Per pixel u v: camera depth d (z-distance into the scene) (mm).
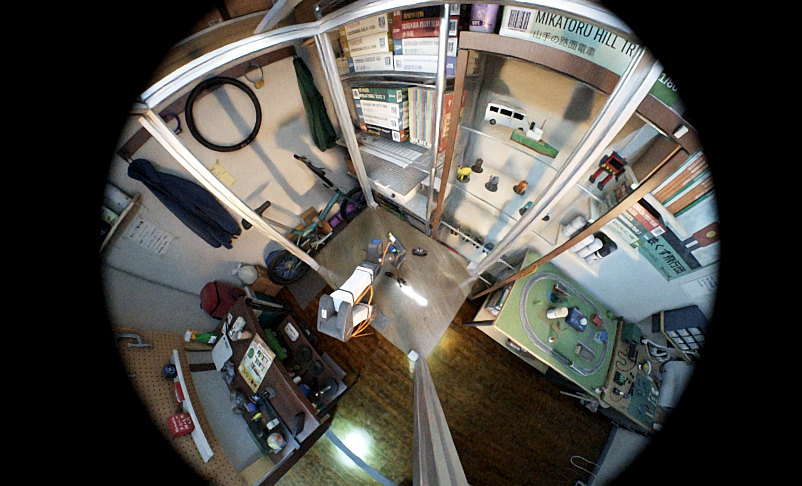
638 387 381
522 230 450
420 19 245
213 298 792
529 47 165
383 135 750
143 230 381
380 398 1088
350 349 1292
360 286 499
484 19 169
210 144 553
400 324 742
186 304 702
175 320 540
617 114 118
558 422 810
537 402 951
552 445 706
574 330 673
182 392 265
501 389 1063
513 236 497
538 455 686
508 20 151
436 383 1140
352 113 1074
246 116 662
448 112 512
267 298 1445
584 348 578
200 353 580
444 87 342
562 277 833
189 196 565
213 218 732
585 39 100
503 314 767
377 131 750
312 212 1503
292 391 580
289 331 1179
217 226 824
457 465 92
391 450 854
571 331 673
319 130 1048
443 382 1141
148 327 330
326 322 393
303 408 543
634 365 439
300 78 714
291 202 1369
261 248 1320
